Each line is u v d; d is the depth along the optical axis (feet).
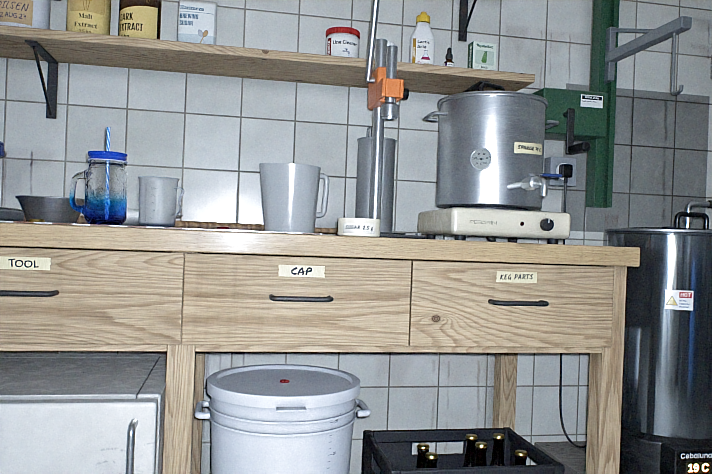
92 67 5.742
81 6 5.203
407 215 6.301
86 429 3.955
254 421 4.375
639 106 6.773
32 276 3.816
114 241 3.825
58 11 5.686
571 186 6.521
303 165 5.253
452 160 4.963
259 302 4.070
